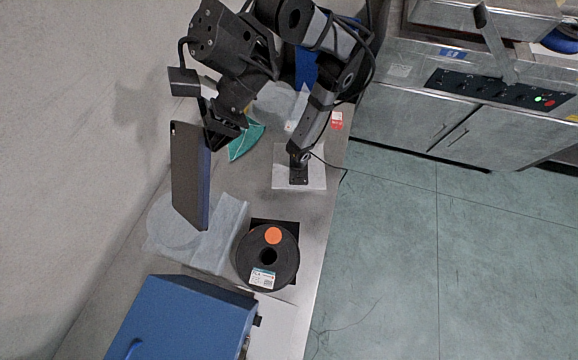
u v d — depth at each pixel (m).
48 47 0.405
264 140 0.861
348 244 1.383
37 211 0.459
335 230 1.423
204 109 0.387
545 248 1.382
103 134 0.553
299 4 0.270
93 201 0.576
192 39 0.243
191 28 0.251
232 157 0.821
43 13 0.386
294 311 0.589
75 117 0.480
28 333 0.509
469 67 0.996
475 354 1.135
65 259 0.546
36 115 0.415
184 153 0.480
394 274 1.306
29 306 0.495
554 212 1.491
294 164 0.753
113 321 0.586
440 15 0.897
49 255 0.507
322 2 1.586
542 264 1.338
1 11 0.339
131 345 0.402
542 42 1.010
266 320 0.579
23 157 0.413
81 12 0.439
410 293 1.261
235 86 0.319
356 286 1.275
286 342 0.558
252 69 0.302
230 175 0.789
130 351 0.376
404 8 1.143
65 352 0.555
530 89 0.995
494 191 1.559
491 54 0.928
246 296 0.599
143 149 0.694
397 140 1.529
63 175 0.489
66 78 0.445
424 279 1.295
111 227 0.656
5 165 0.392
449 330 1.182
